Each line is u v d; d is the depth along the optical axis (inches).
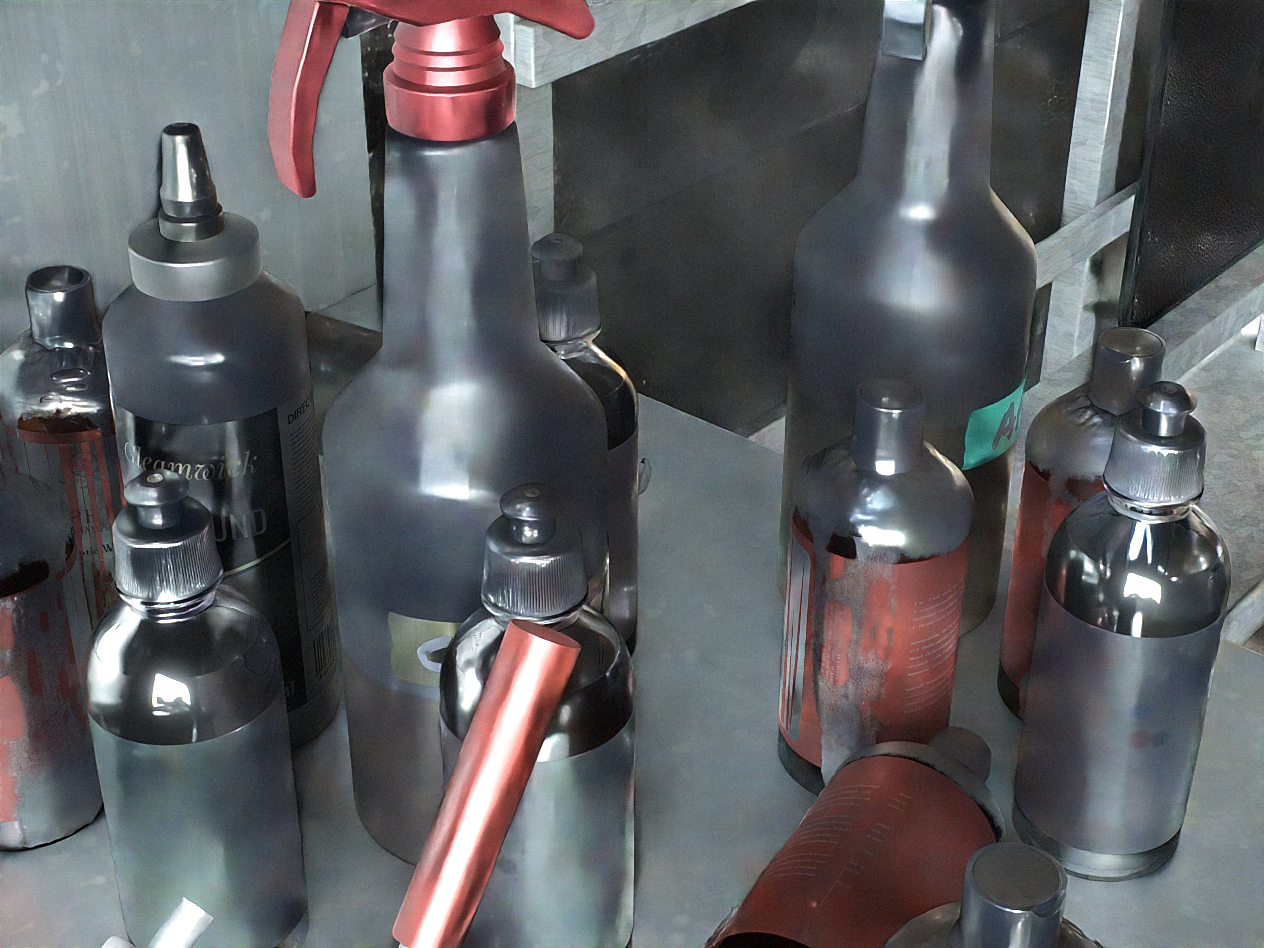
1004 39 57.64
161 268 23.31
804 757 25.94
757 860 25.17
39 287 26.25
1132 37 57.03
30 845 25.06
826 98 51.36
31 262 32.80
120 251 34.15
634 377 49.03
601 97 44.25
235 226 23.95
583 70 43.44
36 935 23.99
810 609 24.74
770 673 28.50
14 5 30.85
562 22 20.90
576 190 44.72
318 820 25.78
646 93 45.52
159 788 21.33
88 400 26.35
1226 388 75.16
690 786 26.38
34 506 23.61
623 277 47.21
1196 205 62.85
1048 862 16.91
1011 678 27.39
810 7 49.34
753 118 49.12
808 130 51.31
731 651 28.95
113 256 34.08
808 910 21.20
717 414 52.63
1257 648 85.71
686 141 47.29
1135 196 59.70
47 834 25.08
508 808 19.19
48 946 23.84
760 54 48.39
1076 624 23.10
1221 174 63.56
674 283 48.94
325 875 24.90
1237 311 63.47
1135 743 23.54
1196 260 64.49
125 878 22.47
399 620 22.80
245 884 22.31
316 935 24.01
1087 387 25.75
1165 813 24.33
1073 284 60.74
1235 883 24.85
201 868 21.95
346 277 38.67
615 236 46.40
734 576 30.59
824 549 24.08
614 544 27.10
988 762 24.83
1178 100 58.90
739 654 28.88
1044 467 25.44
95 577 27.68
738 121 48.67
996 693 28.13
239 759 21.45
